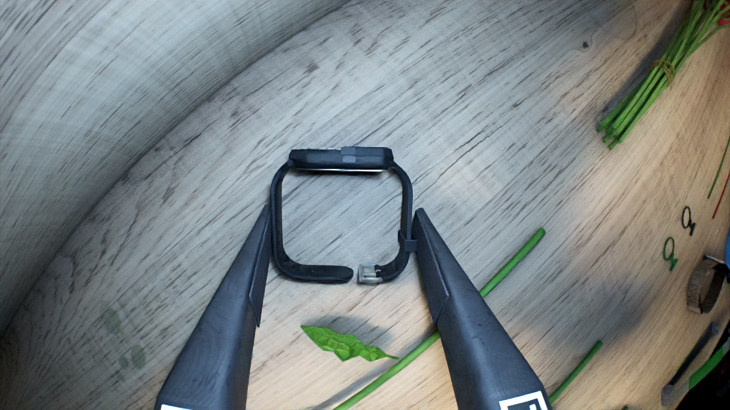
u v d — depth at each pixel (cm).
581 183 20.2
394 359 18.6
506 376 9.0
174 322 17.2
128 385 16.6
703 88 23.1
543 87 20.0
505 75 19.7
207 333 9.5
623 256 20.7
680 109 22.1
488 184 19.4
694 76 22.8
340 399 18.2
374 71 18.7
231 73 16.8
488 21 19.7
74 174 12.2
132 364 16.7
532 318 19.6
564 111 20.2
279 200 16.9
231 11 12.0
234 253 17.7
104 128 11.8
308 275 16.5
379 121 18.7
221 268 17.6
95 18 6.8
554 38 20.3
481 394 8.7
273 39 16.7
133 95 11.7
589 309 20.2
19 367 15.0
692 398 95.8
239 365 9.4
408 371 18.7
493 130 19.5
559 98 20.1
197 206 17.5
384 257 18.6
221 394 7.9
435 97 19.1
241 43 14.8
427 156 19.0
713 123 23.2
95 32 7.3
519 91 19.8
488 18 19.7
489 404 8.3
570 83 20.3
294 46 18.3
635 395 21.1
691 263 22.1
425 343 17.7
